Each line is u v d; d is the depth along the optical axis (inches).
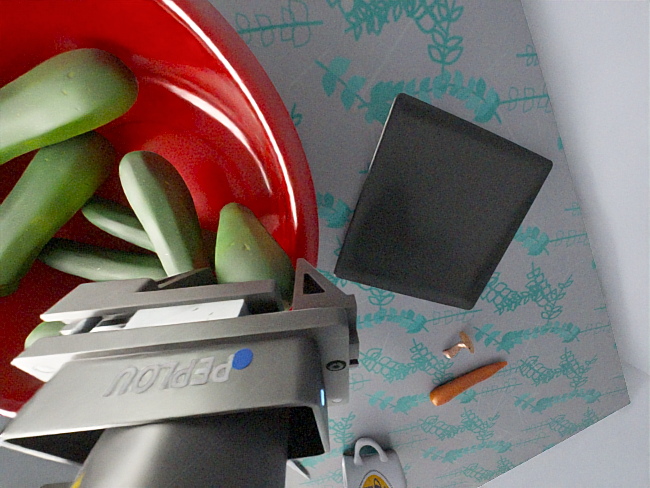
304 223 6.11
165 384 2.20
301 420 3.74
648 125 10.90
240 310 2.94
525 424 19.42
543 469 21.53
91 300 3.11
